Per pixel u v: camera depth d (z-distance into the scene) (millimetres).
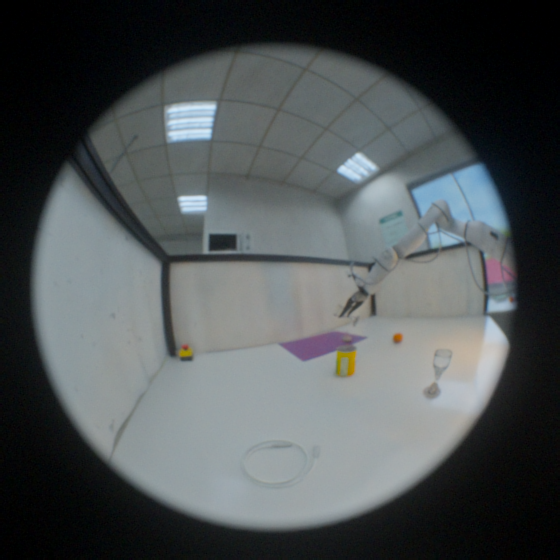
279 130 1044
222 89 383
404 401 197
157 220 2447
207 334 806
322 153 1390
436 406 107
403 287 1068
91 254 143
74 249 84
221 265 867
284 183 2102
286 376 503
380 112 452
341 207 2543
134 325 359
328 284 1183
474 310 337
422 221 308
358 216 2206
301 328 1044
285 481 85
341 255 2498
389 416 177
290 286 1043
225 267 876
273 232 2026
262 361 663
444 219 225
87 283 135
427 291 816
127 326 302
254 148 1318
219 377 498
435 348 346
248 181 1951
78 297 104
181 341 739
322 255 2319
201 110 605
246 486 73
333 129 946
